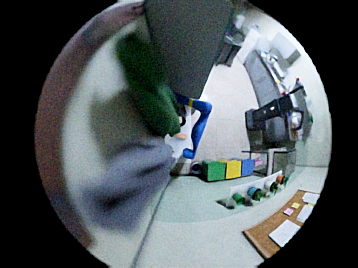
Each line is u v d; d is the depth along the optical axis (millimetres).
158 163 254
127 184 126
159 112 303
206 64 565
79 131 98
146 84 205
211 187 1048
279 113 844
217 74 1936
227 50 1357
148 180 197
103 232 71
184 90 972
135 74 159
